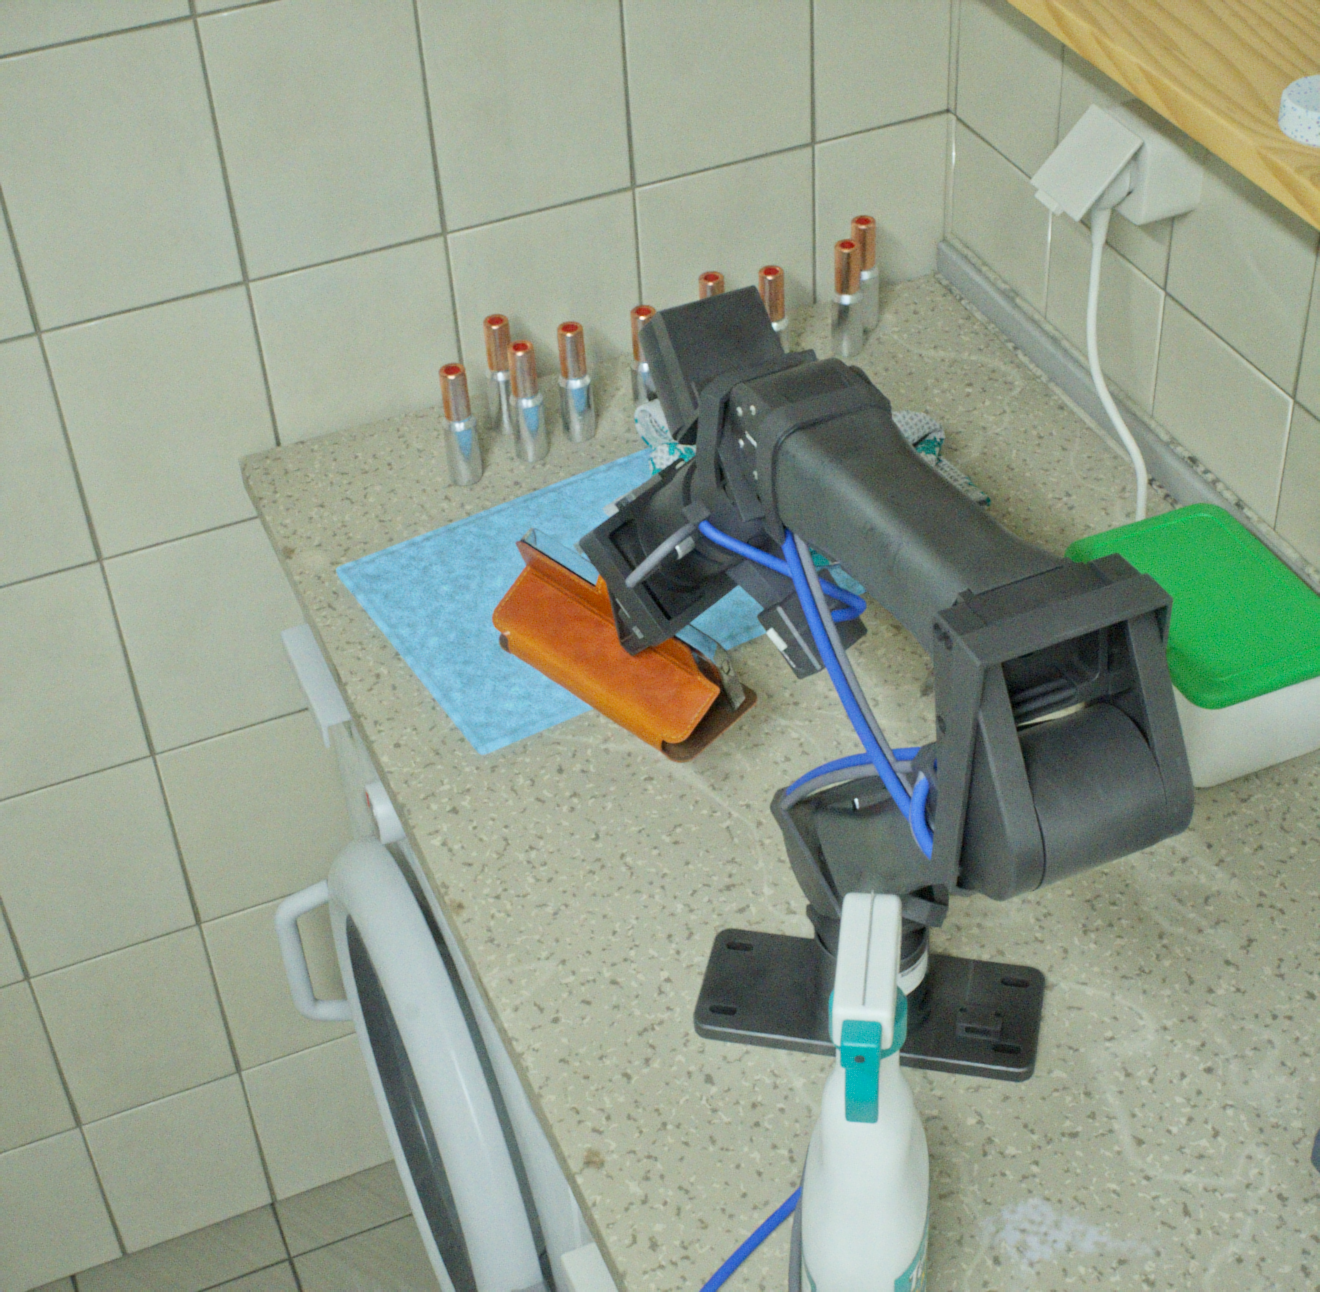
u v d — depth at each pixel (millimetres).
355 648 1488
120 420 1630
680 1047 1207
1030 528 1552
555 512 1589
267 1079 2105
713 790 1363
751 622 1480
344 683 1461
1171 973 1229
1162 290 1533
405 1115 1869
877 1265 965
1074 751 884
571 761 1390
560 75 1605
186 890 1925
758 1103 1174
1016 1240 1099
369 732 1422
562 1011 1231
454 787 1377
